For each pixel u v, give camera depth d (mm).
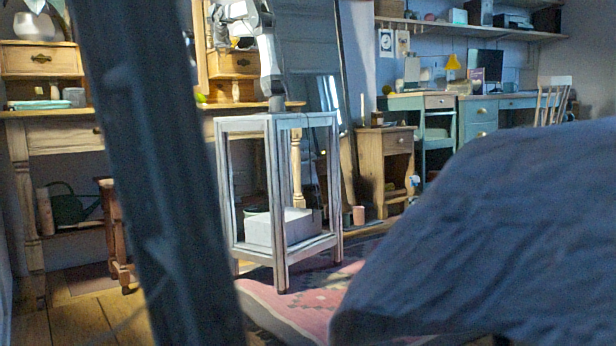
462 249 736
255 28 1761
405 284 746
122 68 522
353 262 1967
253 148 2523
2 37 1909
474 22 3721
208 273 477
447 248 740
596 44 4108
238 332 503
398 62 3546
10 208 1990
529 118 4199
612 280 573
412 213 804
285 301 1596
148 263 711
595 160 600
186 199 456
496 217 710
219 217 478
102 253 2194
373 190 2735
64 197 1958
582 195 602
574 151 638
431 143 3033
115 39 651
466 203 745
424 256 752
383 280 766
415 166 3586
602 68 4092
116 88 622
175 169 446
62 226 1900
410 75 3139
